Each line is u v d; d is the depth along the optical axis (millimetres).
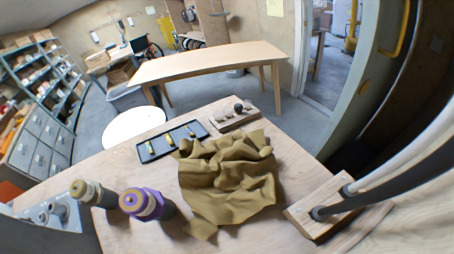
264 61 1121
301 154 359
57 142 1490
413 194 132
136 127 834
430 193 91
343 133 638
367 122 976
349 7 2412
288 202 288
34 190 381
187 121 501
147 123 841
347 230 190
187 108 1959
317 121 1500
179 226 284
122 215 310
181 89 2309
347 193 207
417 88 545
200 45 2492
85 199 249
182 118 515
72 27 2472
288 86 1790
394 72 504
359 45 246
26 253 67
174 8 2424
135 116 904
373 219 157
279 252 217
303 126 1488
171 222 292
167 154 423
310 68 1799
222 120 448
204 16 1725
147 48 3054
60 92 2099
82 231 237
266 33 1491
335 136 575
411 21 248
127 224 293
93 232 265
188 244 253
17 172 729
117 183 377
